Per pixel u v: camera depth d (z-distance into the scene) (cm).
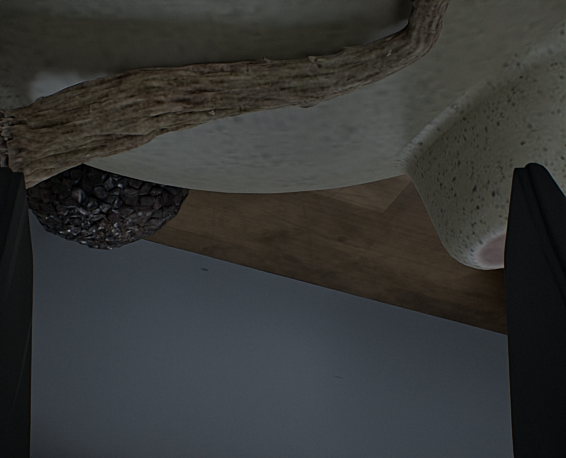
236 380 62.8
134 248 64.2
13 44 24.7
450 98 25.7
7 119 24.7
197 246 51.7
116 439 59.0
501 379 68.7
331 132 26.5
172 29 24.0
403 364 66.8
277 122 26.2
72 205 42.0
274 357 64.2
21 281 13.4
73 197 42.0
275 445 61.9
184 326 63.2
